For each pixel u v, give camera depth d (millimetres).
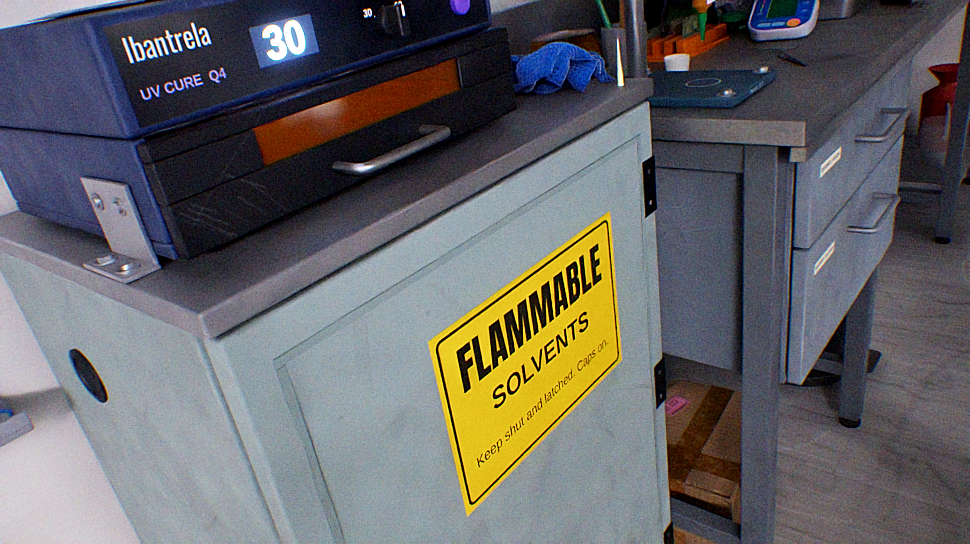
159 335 492
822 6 1248
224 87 486
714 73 970
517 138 661
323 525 532
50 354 740
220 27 476
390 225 528
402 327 560
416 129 610
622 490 937
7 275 707
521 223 658
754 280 905
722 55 1135
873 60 950
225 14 477
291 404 487
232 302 437
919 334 1803
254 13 493
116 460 763
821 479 1423
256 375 463
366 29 570
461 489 659
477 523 690
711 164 877
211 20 470
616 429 891
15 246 621
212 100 481
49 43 454
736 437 1331
